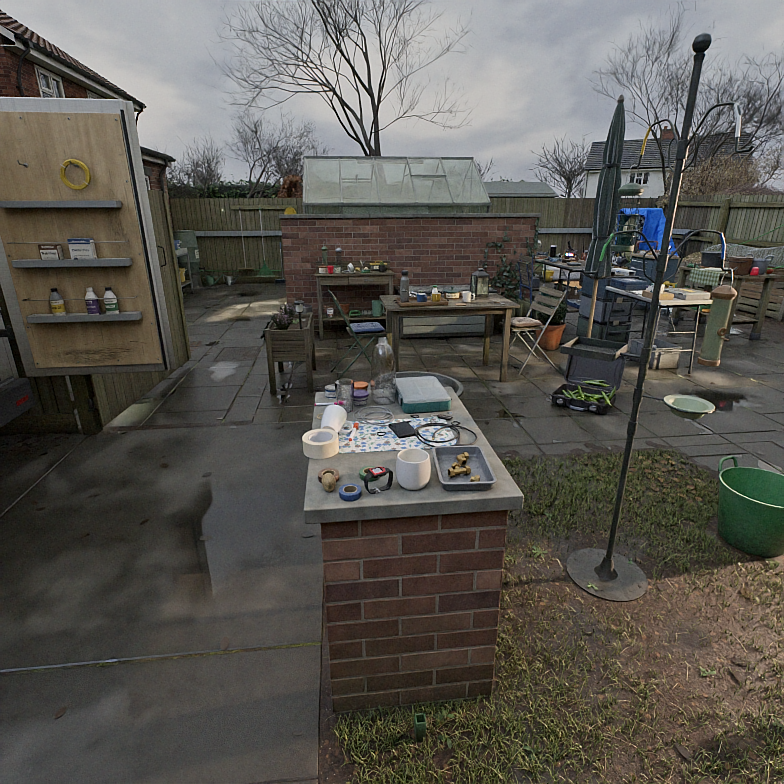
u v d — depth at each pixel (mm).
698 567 2233
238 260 10873
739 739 1507
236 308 8231
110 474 3041
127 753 1475
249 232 10635
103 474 3042
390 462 1521
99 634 1890
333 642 1486
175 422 3790
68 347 3036
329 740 1509
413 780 1391
